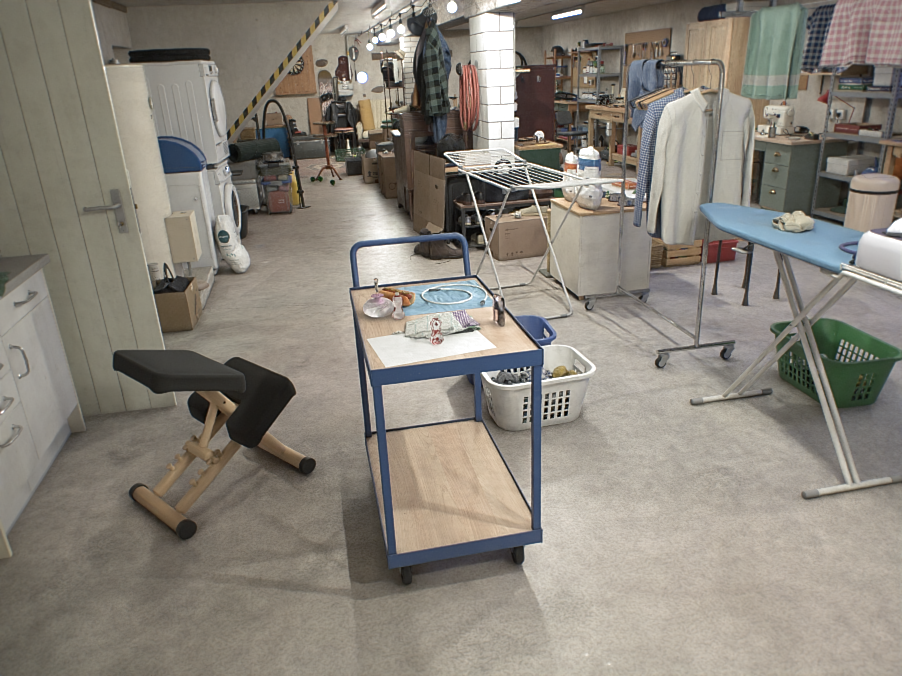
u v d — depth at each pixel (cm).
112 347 337.2
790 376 356.6
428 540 218.6
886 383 345.3
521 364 197.0
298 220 793.7
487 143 648.3
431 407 342.3
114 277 325.5
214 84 597.7
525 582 224.0
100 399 345.5
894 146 572.9
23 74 289.4
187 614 217.2
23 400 272.2
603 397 344.4
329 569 233.9
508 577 226.5
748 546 235.7
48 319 306.3
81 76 293.4
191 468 298.4
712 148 336.3
